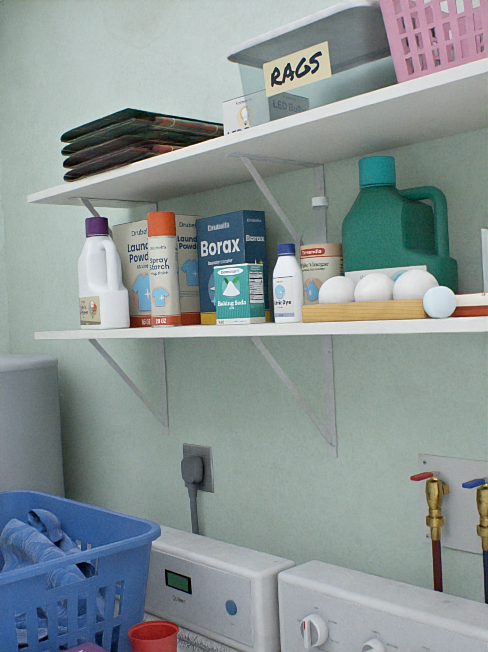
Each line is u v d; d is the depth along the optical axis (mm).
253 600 1513
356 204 1433
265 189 1555
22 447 2121
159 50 2047
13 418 2103
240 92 1829
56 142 2452
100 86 2257
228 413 1915
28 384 2144
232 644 1565
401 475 1545
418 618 1268
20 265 2664
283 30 1339
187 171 1660
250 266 1549
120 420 2262
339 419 1656
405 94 1135
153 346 2127
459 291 1431
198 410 1999
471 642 1194
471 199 1403
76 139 1783
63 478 2334
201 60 1926
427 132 1392
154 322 1701
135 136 1652
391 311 1214
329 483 1685
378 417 1580
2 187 2736
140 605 1498
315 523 1720
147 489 2180
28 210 2605
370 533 1609
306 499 1737
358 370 1612
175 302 1700
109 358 1988
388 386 1558
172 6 1999
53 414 2248
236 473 1904
